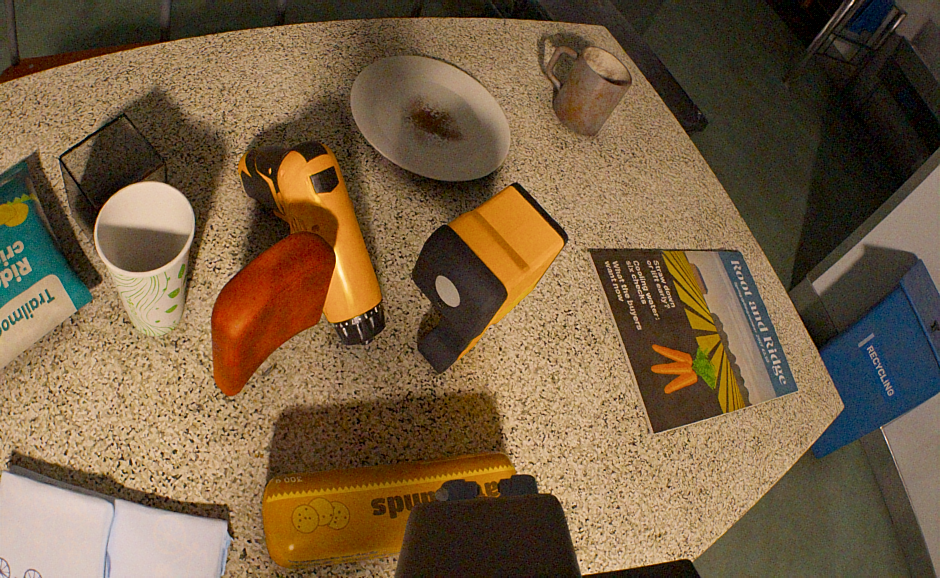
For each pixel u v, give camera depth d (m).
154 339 0.455
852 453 1.827
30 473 0.354
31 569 0.318
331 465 0.463
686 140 0.891
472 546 0.080
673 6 3.099
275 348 0.433
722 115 2.593
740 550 1.451
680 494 0.565
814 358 0.760
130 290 0.383
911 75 2.964
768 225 2.272
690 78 2.651
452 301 0.371
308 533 0.373
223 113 0.591
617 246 0.701
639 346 0.631
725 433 0.626
